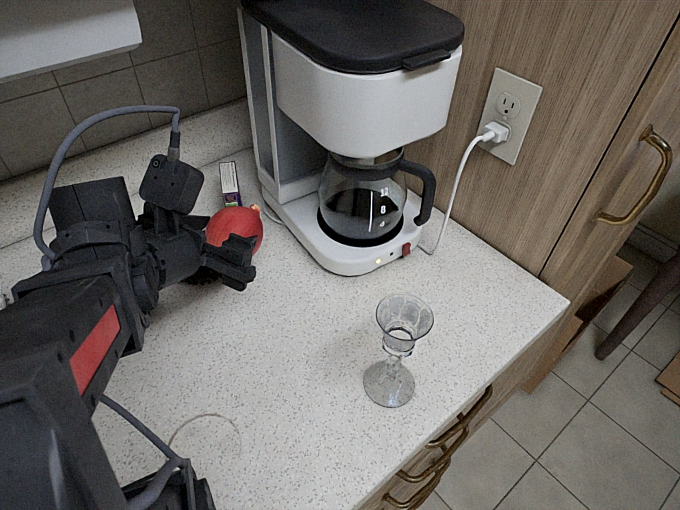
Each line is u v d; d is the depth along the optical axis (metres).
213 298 0.657
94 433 0.133
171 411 0.541
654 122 0.530
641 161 0.620
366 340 0.616
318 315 0.641
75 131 0.329
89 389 0.198
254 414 0.541
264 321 0.632
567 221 0.622
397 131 0.521
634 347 1.693
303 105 0.532
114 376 0.570
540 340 1.049
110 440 0.516
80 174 0.722
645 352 1.679
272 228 0.759
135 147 0.756
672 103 0.552
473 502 1.319
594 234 0.718
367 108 0.481
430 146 0.752
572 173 0.580
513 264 0.718
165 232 0.451
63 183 0.713
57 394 0.119
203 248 0.484
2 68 0.395
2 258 0.697
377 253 0.672
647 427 1.486
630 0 0.449
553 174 0.602
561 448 1.432
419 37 0.480
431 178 0.607
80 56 0.430
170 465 0.224
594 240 0.739
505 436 1.453
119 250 0.371
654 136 0.518
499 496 1.332
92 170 0.731
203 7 0.709
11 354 0.131
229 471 0.497
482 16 0.577
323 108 0.501
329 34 0.479
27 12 0.384
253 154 0.900
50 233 0.736
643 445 1.445
